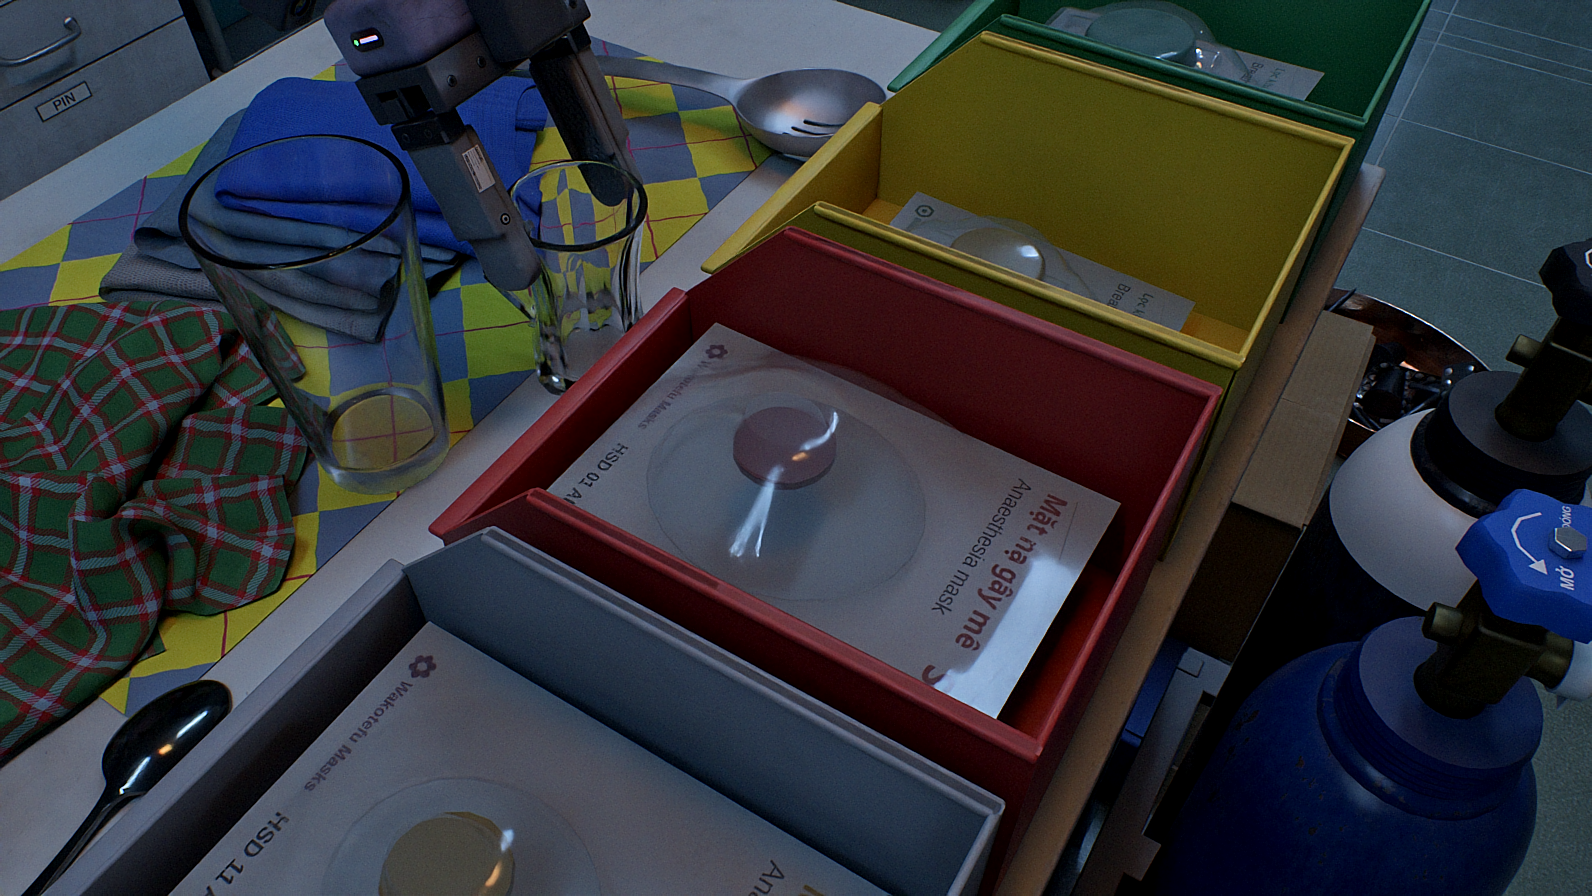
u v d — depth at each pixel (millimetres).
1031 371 474
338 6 468
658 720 412
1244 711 603
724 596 372
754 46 834
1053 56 589
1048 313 478
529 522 413
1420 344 1886
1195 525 551
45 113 1855
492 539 387
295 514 551
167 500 544
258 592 517
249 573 519
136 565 495
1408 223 2162
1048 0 777
